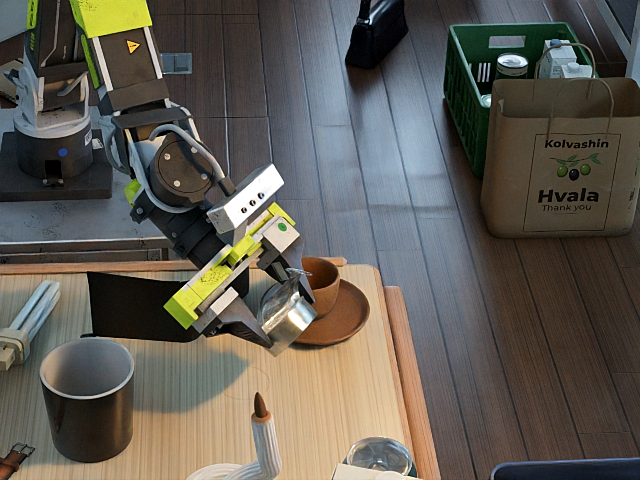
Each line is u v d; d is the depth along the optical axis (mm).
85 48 1428
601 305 2847
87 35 1411
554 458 2485
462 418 2562
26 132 1717
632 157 2924
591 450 2505
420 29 3809
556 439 2525
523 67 3407
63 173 1747
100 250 1687
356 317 1596
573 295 2871
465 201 3138
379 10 3645
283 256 1448
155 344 1559
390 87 3546
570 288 2890
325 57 3664
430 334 2755
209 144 3299
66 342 1414
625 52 3329
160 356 1542
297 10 3879
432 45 3736
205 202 1417
